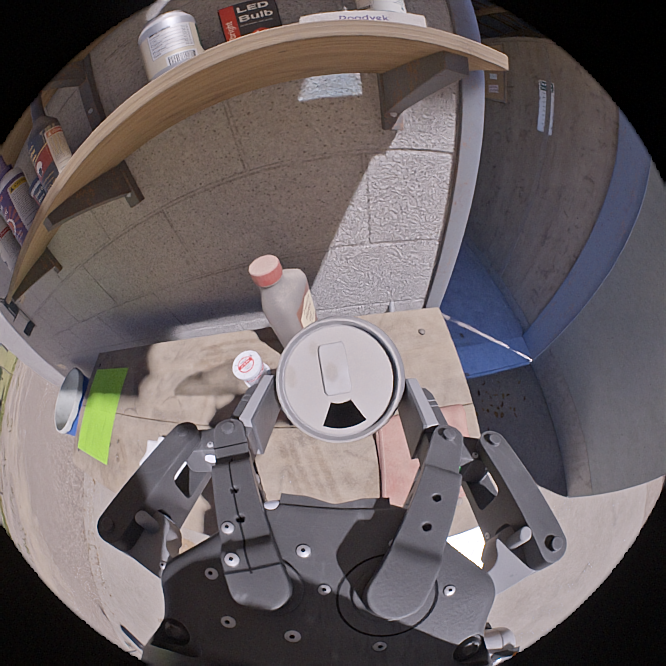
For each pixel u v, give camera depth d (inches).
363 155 11.45
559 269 30.75
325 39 2.06
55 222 4.51
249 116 8.62
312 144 10.74
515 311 51.42
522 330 48.84
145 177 10.23
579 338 25.02
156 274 18.35
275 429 14.45
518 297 49.26
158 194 11.76
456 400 13.44
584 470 17.63
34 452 40.67
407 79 4.50
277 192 13.54
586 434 20.34
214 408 15.94
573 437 24.26
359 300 23.65
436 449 2.42
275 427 14.79
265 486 12.20
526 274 43.81
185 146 9.33
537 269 38.84
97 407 17.33
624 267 10.22
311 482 12.10
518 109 19.01
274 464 13.04
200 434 2.93
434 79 3.33
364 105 8.38
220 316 24.82
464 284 61.65
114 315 22.67
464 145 9.42
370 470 12.02
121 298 20.27
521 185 34.24
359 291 22.49
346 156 11.50
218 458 2.35
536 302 41.58
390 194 13.81
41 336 24.50
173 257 17.06
